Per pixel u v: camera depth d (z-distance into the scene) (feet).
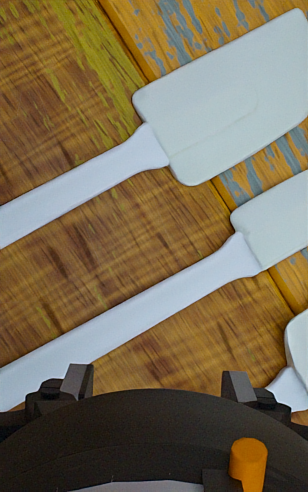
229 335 1.472
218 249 1.475
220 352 1.469
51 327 1.427
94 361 1.436
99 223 1.445
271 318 1.484
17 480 0.406
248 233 1.441
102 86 1.454
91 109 1.450
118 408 0.468
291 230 1.449
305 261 1.499
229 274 1.443
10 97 1.430
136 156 1.431
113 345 1.413
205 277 1.438
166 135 1.434
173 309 1.428
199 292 1.435
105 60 1.456
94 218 1.444
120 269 1.448
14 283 1.421
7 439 0.498
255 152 1.472
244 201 1.486
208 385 1.464
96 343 1.410
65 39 1.447
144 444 0.410
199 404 0.477
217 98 1.450
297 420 1.485
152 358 1.451
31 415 0.742
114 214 1.450
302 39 1.487
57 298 1.430
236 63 1.465
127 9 1.467
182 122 1.439
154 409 0.462
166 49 1.474
